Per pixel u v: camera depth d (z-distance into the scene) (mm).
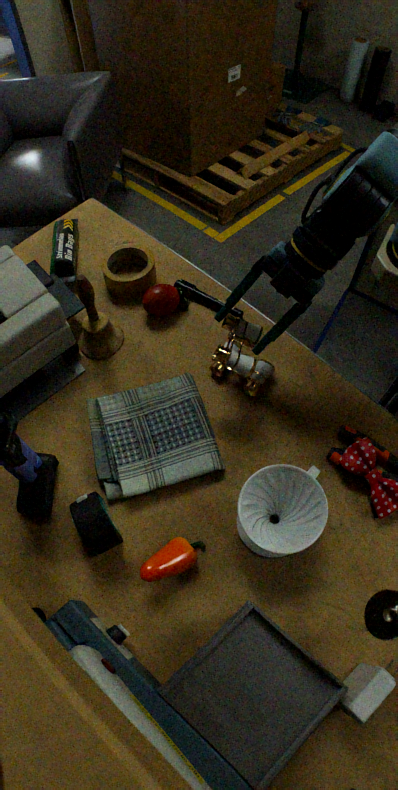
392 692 477
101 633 476
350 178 446
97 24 1729
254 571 567
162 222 2194
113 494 608
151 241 867
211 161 2193
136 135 2184
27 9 1719
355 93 2849
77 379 716
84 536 530
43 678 79
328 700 425
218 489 624
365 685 426
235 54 1753
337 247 499
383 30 2495
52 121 1785
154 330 759
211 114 1933
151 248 857
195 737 413
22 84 1715
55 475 622
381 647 507
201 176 2389
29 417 685
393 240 874
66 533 596
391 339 1625
